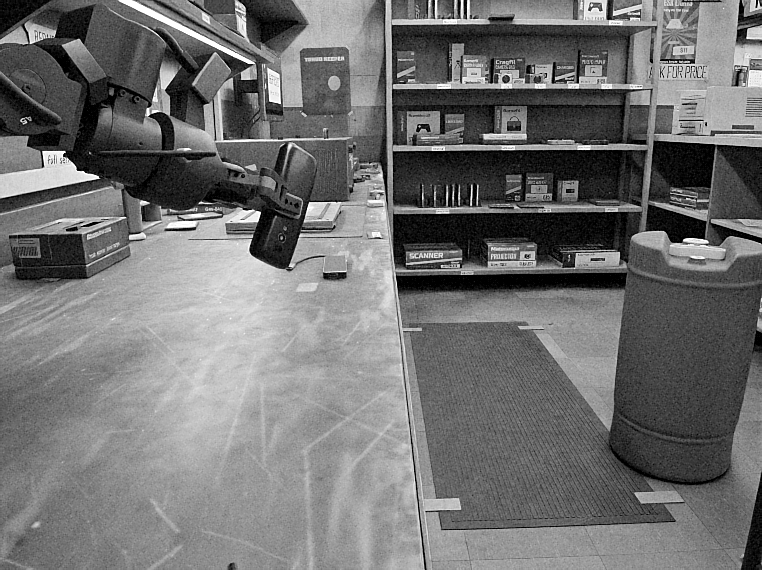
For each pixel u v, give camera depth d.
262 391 0.510
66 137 0.407
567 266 3.576
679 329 1.511
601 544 1.391
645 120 3.724
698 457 1.585
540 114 3.708
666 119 3.723
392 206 3.435
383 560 0.307
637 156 3.759
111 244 0.987
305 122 3.703
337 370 0.552
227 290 0.830
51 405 0.484
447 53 3.607
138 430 0.444
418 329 2.904
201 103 0.508
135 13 1.239
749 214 2.878
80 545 0.317
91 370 0.556
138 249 1.125
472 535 1.436
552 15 3.555
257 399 0.495
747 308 1.482
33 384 0.525
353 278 0.887
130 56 0.434
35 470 0.389
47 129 0.384
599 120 3.721
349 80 3.638
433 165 3.783
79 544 0.318
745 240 1.613
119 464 0.398
